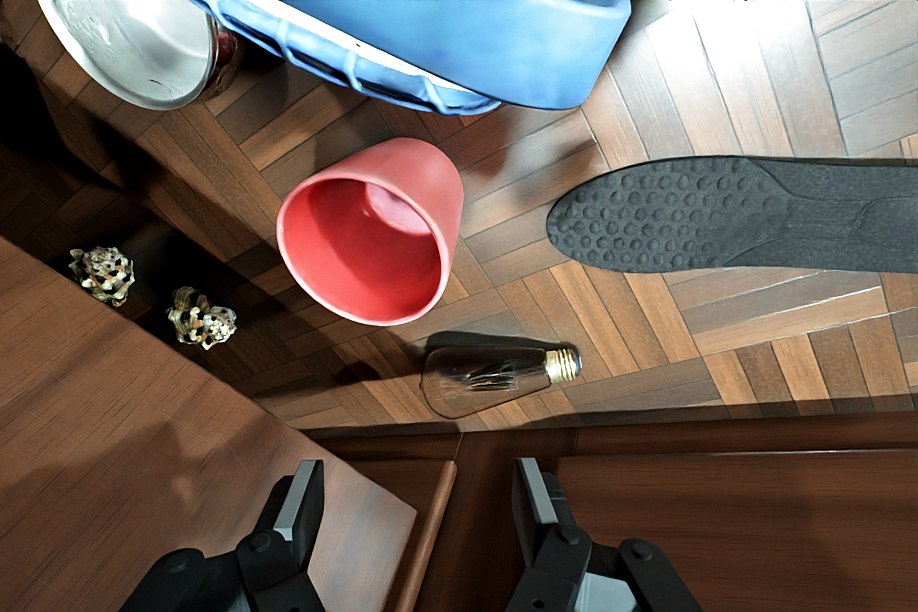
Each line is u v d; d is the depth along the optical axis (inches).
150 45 13.98
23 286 11.13
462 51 3.62
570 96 4.02
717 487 14.46
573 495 15.90
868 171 11.32
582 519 15.15
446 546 16.99
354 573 11.94
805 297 13.86
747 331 14.93
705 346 15.60
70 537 9.34
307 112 14.40
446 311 17.43
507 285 16.14
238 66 12.64
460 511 17.92
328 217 13.78
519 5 3.39
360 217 14.97
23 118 17.20
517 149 13.48
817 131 11.49
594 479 16.09
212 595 5.02
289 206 11.73
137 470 10.52
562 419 19.11
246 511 11.30
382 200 15.11
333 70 9.10
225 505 11.12
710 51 11.11
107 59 13.41
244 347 21.47
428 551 16.52
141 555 9.80
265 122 14.93
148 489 10.45
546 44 3.58
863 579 11.53
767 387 15.91
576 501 15.70
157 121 15.88
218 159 16.13
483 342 17.84
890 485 12.90
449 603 15.37
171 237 18.73
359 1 3.61
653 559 5.36
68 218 19.55
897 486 12.82
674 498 14.65
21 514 9.12
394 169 11.43
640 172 12.85
